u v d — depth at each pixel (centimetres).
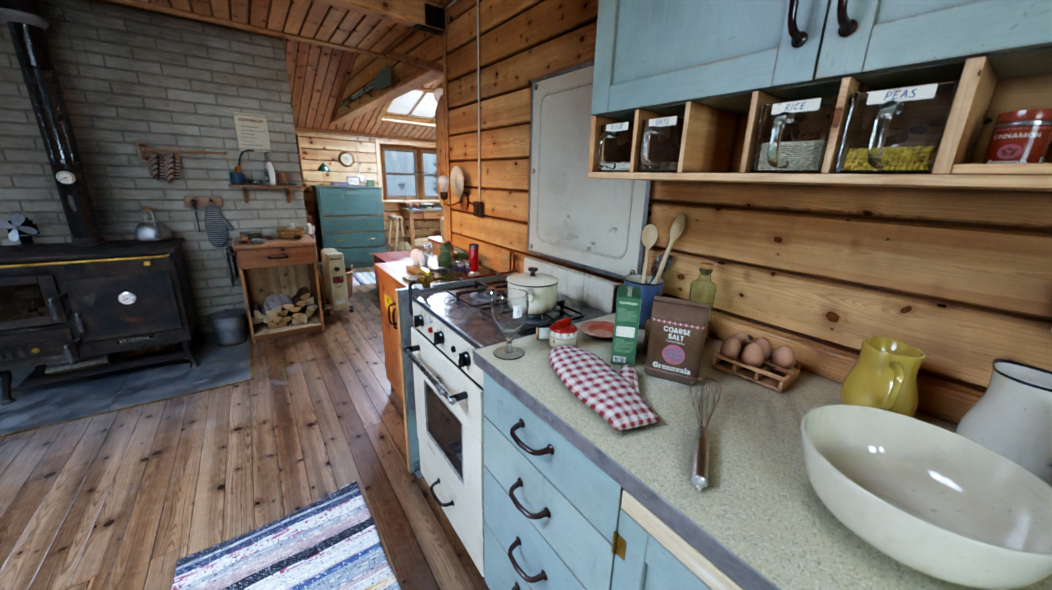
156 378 235.4
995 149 45.3
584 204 135.3
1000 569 33.9
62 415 197.7
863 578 40.2
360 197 511.2
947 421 68.4
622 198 121.2
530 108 151.9
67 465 165.5
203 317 297.8
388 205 573.7
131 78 246.4
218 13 219.2
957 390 67.6
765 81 59.6
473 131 196.7
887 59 48.3
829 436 54.4
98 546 130.8
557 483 73.8
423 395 137.8
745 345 85.7
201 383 231.7
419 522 144.2
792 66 56.5
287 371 249.8
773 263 89.8
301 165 478.5
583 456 66.0
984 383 65.6
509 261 177.4
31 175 232.1
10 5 192.3
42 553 127.8
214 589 118.3
